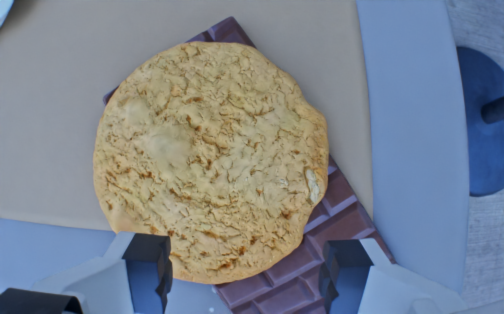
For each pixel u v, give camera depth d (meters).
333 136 0.157
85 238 0.152
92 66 0.163
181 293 0.148
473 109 0.836
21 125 0.160
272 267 0.142
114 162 0.139
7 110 0.162
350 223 0.144
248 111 0.140
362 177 0.154
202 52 0.145
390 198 0.153
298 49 0.163
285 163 0.137
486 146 0.827
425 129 0.157
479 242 0.857
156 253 0.082
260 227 0.134
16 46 0.167
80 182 0.155
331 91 0.160
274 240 0.135
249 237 0.134
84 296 0.060
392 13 0.166
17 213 0.154
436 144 0.156
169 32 0.165
